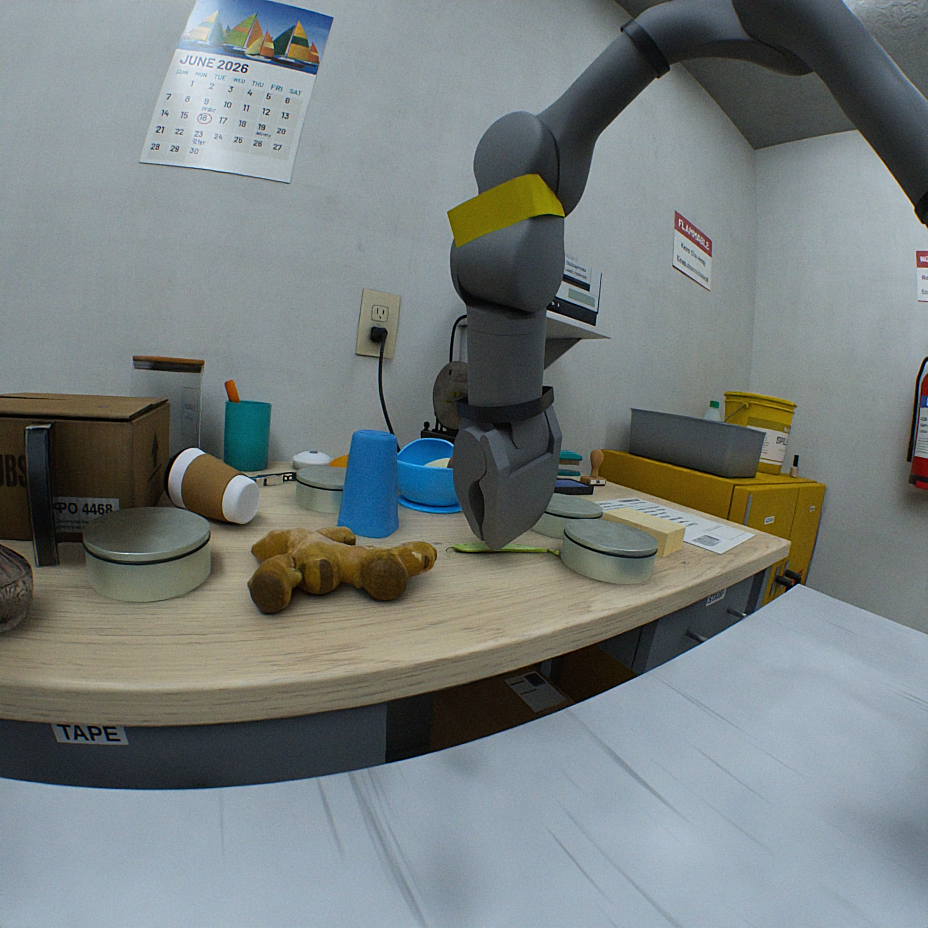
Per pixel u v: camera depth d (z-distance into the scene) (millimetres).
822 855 78
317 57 609
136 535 238
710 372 1463
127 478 282
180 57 474
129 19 390
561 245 286
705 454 922
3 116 310
